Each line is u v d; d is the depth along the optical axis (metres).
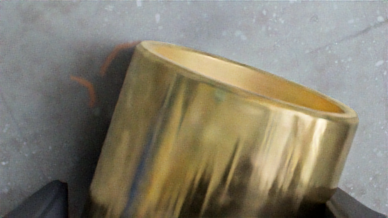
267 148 0.172
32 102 0.199
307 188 0.178
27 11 0.195
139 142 0.176
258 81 0.209
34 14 0.196
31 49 0.197
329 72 0.221
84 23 0.200
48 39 0.198
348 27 0.220
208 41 0.209
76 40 0.200
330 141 0.179
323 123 0.176
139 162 0.175
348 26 0.220
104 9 0.201
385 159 0.230
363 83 0.224
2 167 0.200
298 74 0.218
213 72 0.207
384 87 0.226
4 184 0.200
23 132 0.200
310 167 0.177
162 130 0.173
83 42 0.200
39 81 0.199
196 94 0.171
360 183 0.229
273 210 0.175
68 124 0.203
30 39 0.197
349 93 0.223
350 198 0.186
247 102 0.170
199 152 0.171
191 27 0.208
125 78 0.186
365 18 0.221
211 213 0.172
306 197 0.179
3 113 0.198
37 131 0.201
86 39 0.200
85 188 0.206
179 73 0.173
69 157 0.204
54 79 0.200
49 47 0.198
